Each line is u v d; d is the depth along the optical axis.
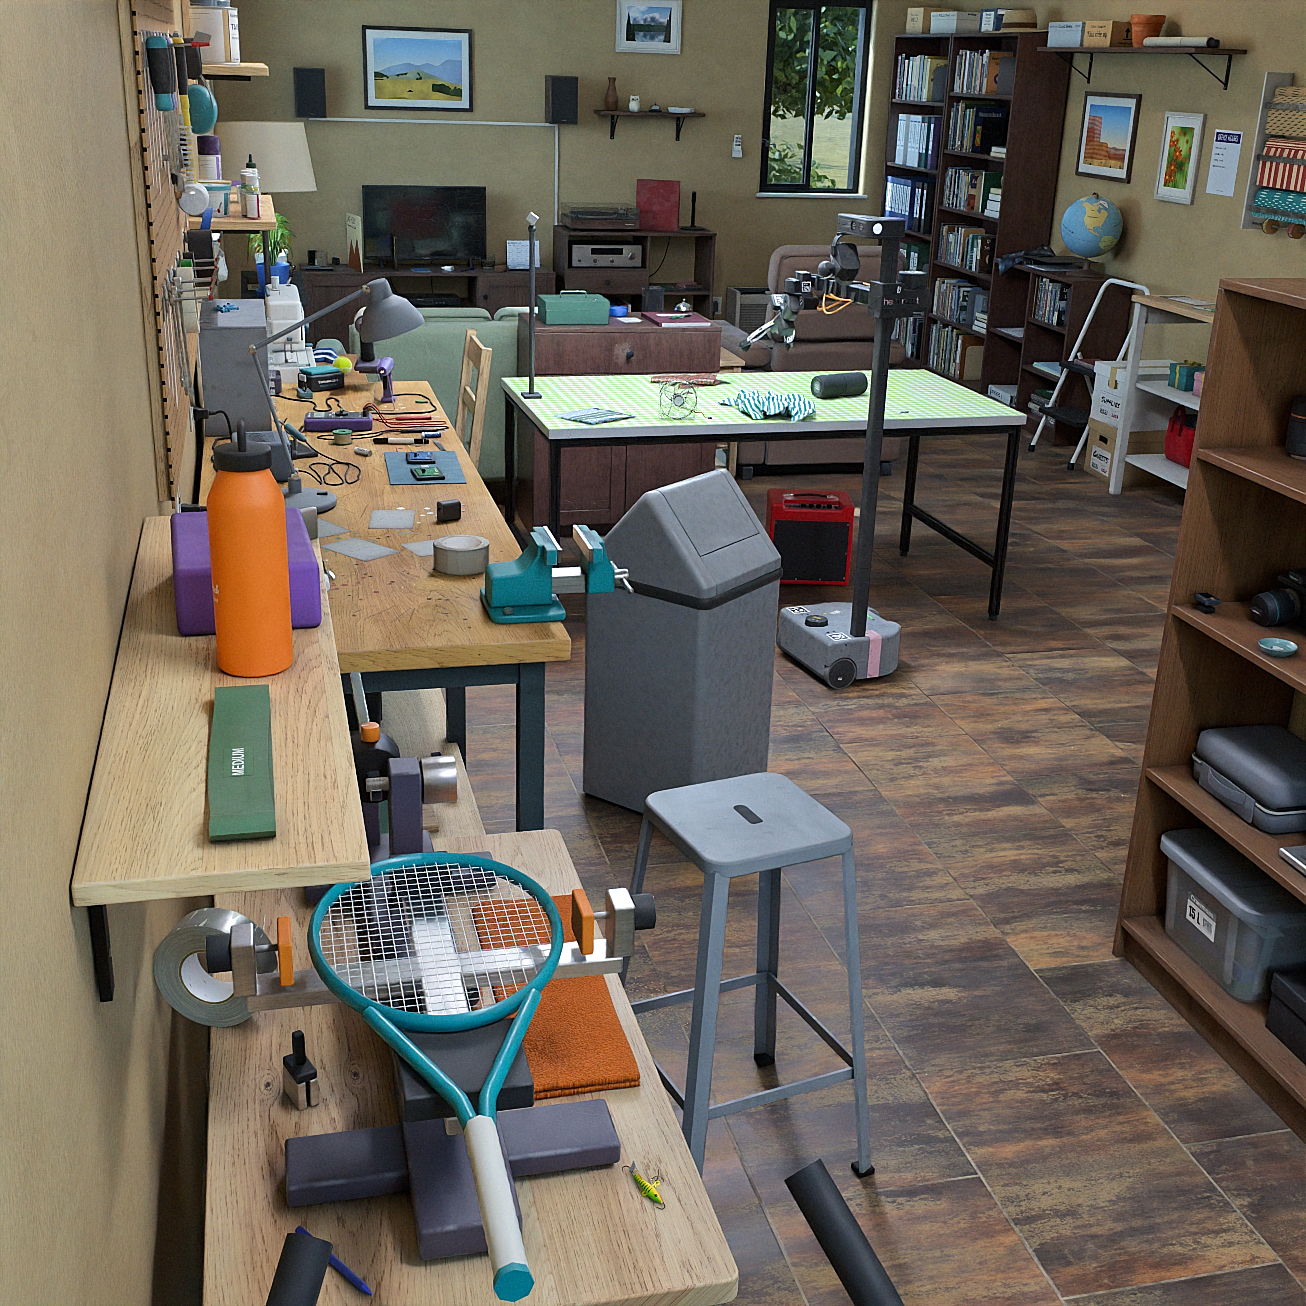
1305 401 2.910
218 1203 1.564
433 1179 1.541
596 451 6.128
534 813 2.729
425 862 1.801
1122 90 7.880
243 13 8.924
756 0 9.583
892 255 4.400
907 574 5.948
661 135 9.734
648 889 3.628
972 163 9.266
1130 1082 2.995
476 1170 1.306
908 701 4.757
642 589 3.749
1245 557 3.123
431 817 3.395
